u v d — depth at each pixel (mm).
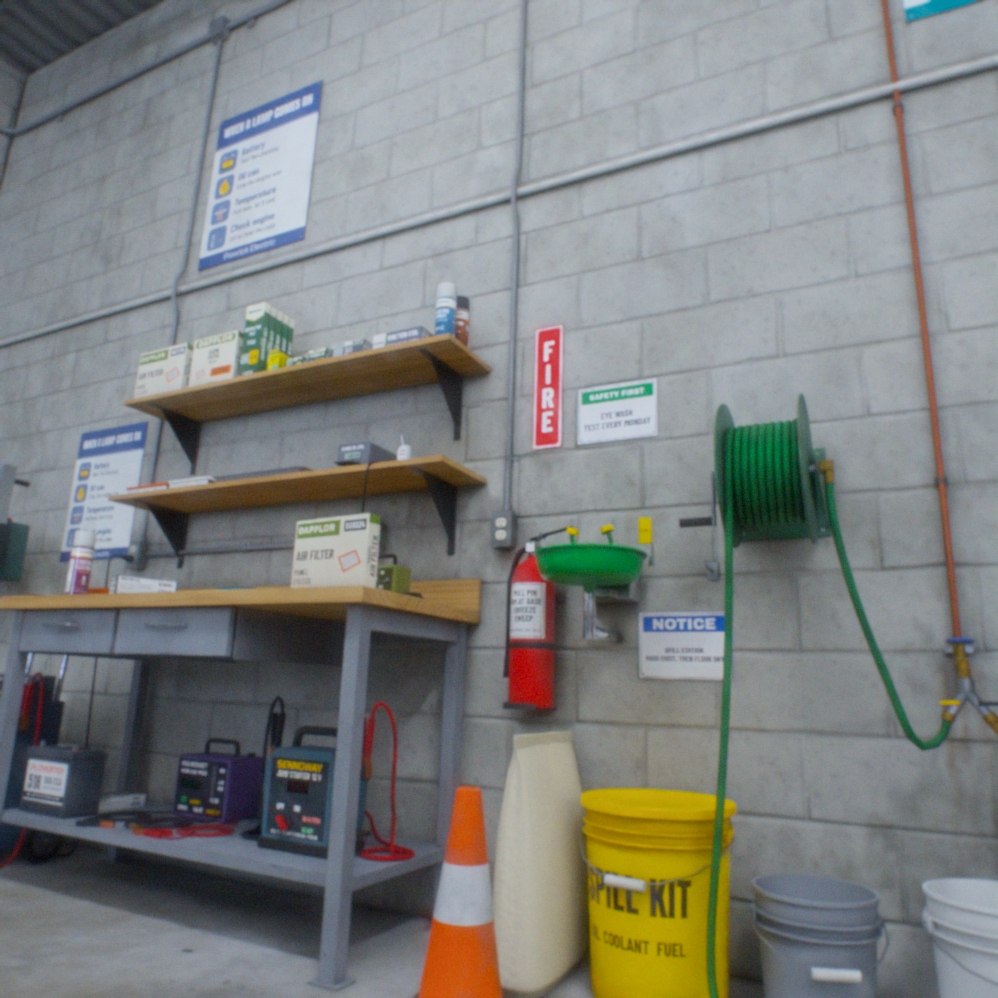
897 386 1981
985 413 1872
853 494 1972
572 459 2362
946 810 1721
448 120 2948
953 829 1707
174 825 2284
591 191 2563
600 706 2143
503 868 1730
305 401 2899
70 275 3935
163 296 3479
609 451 2312
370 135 3131
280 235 3231
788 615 1973
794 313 2151
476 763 2274
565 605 2261
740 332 2210
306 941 1987
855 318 2071
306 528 2151
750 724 1955
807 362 2102
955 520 1848
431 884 2248
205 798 2443
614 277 2445
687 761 2003
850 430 2009
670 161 2450
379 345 2499
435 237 2835
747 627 2013
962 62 2098
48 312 3951
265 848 2056
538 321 2538
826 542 1973
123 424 3434
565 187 2617
